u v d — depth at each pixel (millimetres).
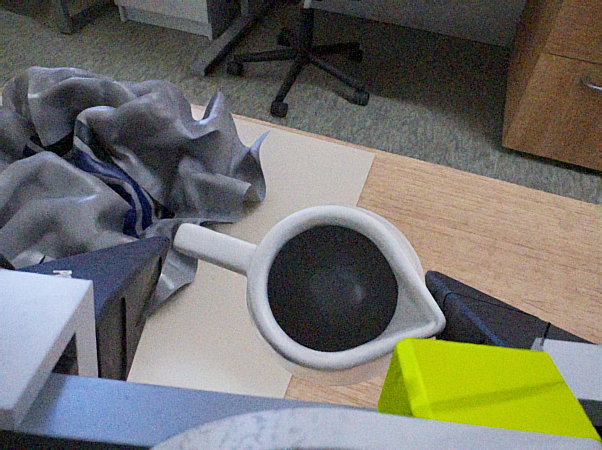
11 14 2171
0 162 383
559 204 433
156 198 393
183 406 68
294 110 1772
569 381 80
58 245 319
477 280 372
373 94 1868
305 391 307
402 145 1667
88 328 84
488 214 420
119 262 118
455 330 125
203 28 2091
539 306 358
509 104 1712
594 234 410
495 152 1667
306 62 1846
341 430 51
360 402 304
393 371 68
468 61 2076
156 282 137
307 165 449
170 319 335
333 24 2241
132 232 369
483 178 451
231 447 51
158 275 139
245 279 361
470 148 1675
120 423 64
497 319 116
